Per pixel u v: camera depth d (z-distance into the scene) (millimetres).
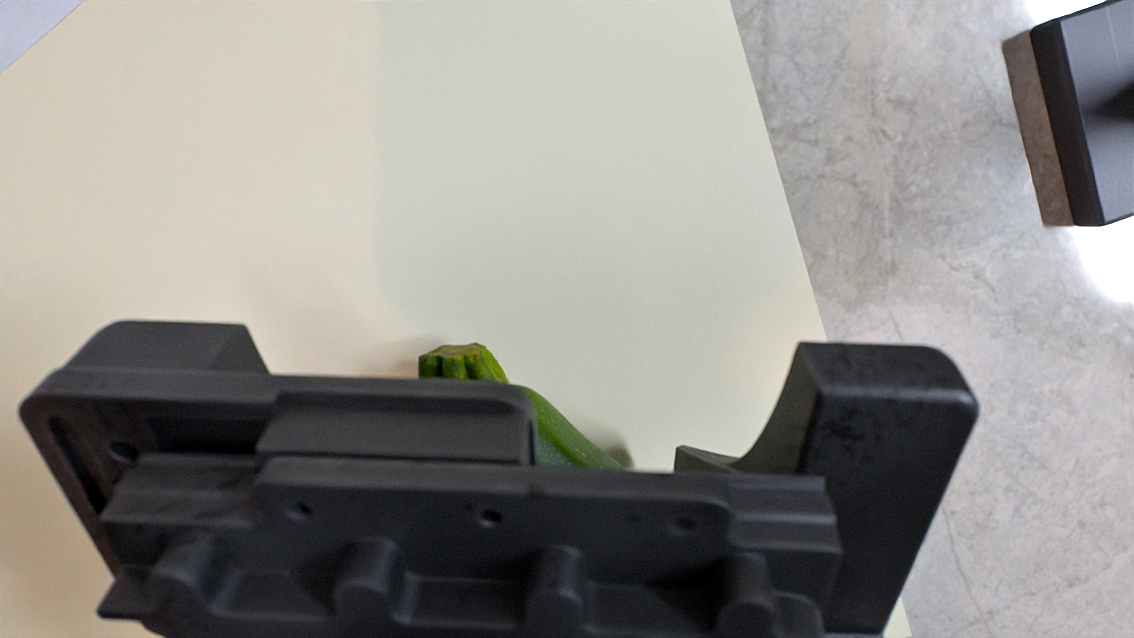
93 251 206
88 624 220
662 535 77
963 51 212
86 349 93
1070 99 205
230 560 83
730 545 78
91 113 201
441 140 207
